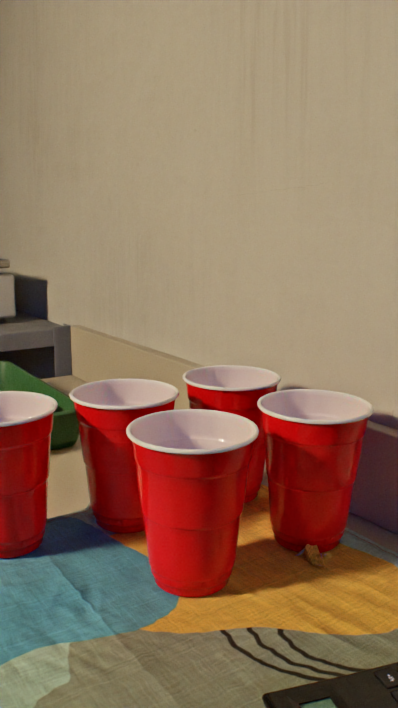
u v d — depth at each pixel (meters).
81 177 1.062
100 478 0.537
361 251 0.572
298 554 0.510
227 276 0.749
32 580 0.474
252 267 0.708
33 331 1.121
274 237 0.671
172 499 0.427
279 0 0.616
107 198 0.988
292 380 0.673
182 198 0.810
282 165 0.647
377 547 0.526
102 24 0.942
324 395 0.558
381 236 0.551
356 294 0.584
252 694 0.354
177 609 0.441
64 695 0.351
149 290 0.908
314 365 0.642
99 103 0.977
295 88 0.616
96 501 0.549
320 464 0.487
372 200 0.554
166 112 0.818
